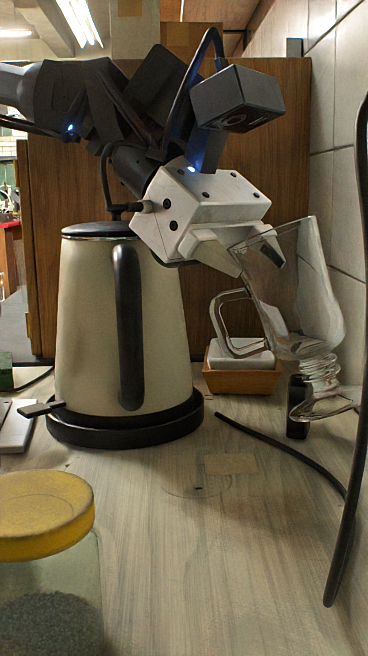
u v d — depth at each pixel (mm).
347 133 699
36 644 331
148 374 608
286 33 1019
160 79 501
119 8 894
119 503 502
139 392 545
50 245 902
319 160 830
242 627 355
